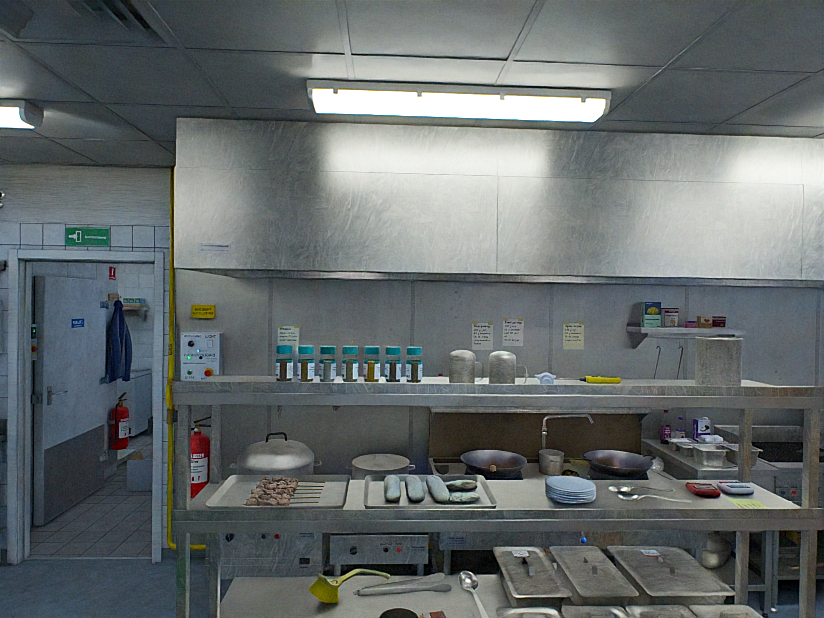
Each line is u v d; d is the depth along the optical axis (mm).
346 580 1855
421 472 3908
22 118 2524
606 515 1320
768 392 1336
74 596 3375
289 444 3421
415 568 3778
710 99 2388
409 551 3235
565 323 3930
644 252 2830
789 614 3304
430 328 3896
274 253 2734
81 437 4923
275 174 2729
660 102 2432
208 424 3827
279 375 1426
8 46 1990
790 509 1343
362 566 3818
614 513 1321
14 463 3751
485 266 2789
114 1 1711
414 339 3892
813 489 1358
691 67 2072
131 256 3769
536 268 2802
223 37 1895
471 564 3365
